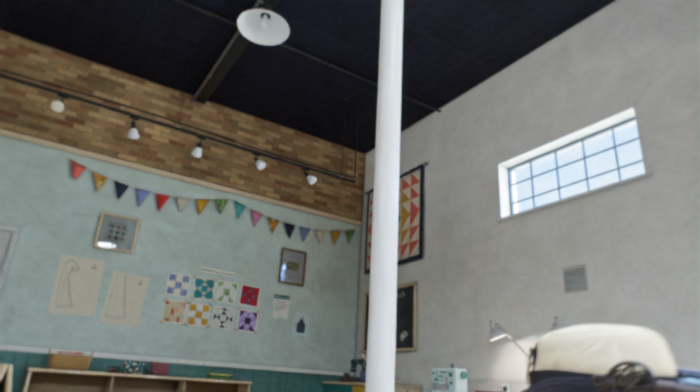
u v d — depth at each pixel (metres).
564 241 4.382
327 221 7.025
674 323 3.482
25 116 5.326
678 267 3.547
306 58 5.587
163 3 4.897
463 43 5.199
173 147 6.113
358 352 6.630
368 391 1.887
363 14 4.882
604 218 4.115
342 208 7.226
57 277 5.073
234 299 5.994
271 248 6.445
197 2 4.857
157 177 5.905
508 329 4.664
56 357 4.615
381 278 2.020
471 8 4.725
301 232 6.711
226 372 5.704
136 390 5.154
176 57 5.706
